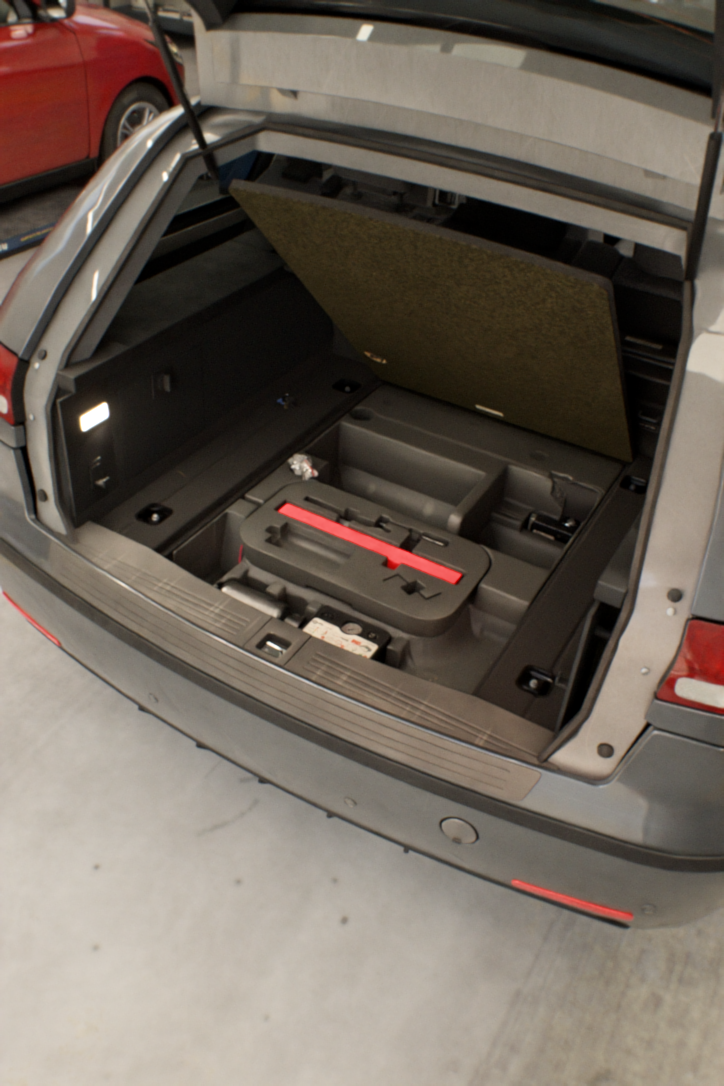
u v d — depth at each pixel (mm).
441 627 1858
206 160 1765
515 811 1518
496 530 2291
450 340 1980
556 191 1539
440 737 1542
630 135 1410
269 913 1993
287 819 2178
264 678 1644
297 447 2272
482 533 2265
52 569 1871
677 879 1500
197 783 2241
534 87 1444
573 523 2265
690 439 1378
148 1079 1726
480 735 1556
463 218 2130
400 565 1947
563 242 2065
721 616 1319
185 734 1908
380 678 1642
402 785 1592
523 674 1703
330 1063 1767
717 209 1462
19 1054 1746
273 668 1639
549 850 1538
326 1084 1738
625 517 2098
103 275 1768
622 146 1428
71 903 1983
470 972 1922
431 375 2304
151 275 2406
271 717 1653
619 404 1918
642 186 1510
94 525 1926
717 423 1375
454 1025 1837
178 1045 1775
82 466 1858
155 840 2113
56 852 2074
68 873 2036
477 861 1637
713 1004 1905
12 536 1942
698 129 1347
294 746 1665
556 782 1496
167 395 2015
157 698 1832
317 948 1940
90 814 2155
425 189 3276
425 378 2354
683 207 1492
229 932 1955
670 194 1491
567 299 1525
